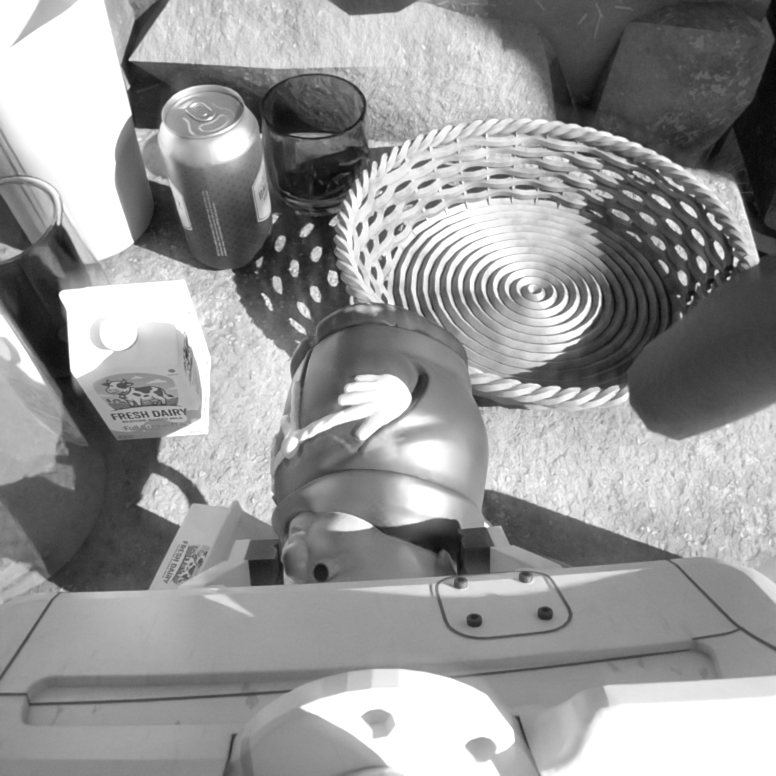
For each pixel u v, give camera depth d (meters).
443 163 0.582
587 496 0.433
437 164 0.524
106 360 0.374
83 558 0.405
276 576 0.211
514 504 0.429
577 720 0.111
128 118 0.466
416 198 0.527
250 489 0.430
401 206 0.518
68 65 0.386
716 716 0.109
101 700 0.136
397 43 0.566
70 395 0.461
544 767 0.112
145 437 0.443
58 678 0.140
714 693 0.113
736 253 0.464
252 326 0.492
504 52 0.577
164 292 0.369
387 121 0.602
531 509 0.428
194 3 0.549
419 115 0.602
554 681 0.138
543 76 0.590
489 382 0.404
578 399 0.398
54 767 0.114
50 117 0.397
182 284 0.400
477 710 0.116
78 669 0.142
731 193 0.576
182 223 0.489
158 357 0.376
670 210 0.512
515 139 0.526
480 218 0.543
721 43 0.525
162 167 0.573
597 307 0.500
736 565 0.171
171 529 0.416
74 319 0.373
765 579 0.162
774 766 0.112
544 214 0.546
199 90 0.441
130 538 0.412
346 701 0.113
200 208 0.456
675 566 0.175
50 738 0.121
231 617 0.161
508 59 0.579
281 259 0.524
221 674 0.141
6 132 0.393
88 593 0.174
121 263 0.519
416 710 0.114
